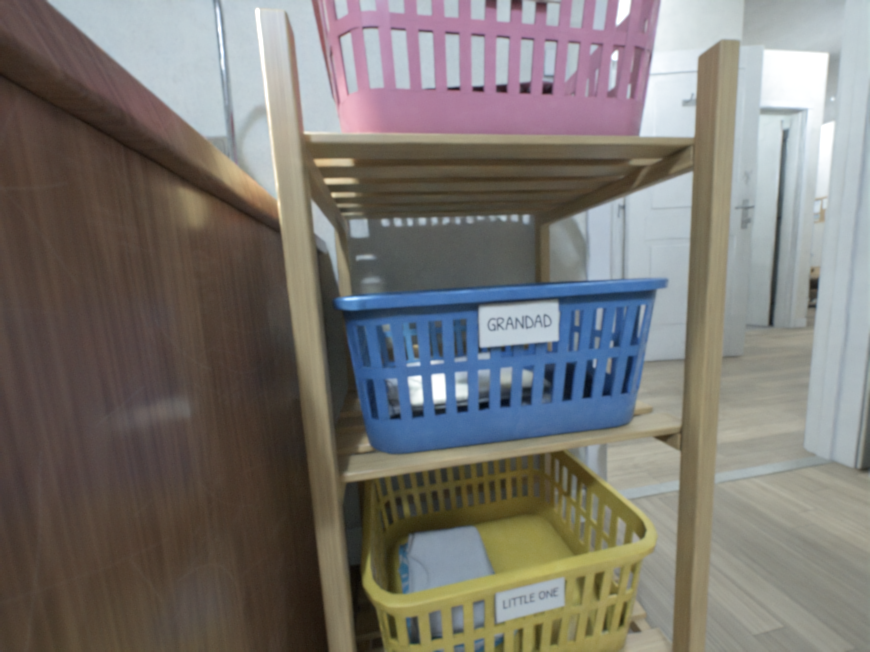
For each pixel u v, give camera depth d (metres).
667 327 2.067
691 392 0.344
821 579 0.592
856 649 0.482
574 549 0.553
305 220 0.251
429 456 0.330
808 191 2.776
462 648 0.411
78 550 0.105
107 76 0.115
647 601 0.572
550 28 0.296
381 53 0.275
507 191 0.465
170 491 0.151
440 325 0.665
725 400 1.415
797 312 2.908
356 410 0.469
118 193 0.134
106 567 0.115
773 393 1.459
